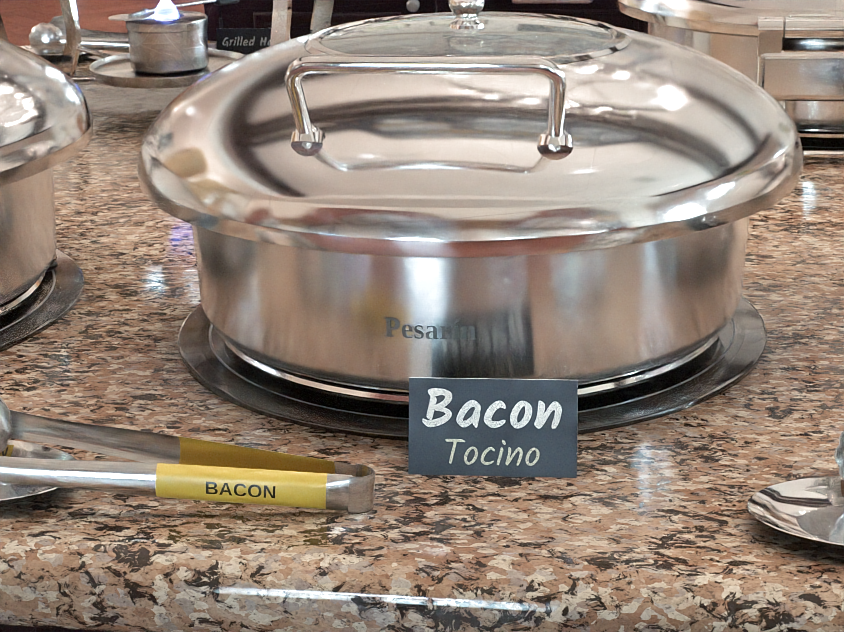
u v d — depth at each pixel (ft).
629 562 2.536
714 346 3.398
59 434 2.892
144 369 3.379
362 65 2.795
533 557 2.559
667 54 3.289
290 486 2.695
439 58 2.778
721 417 3.073
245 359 3.302
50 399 3.232
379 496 2.780
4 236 3.534
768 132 3.139
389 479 2.844
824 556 2.541
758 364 3.330
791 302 3.694
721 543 2.590
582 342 3.016
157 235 4.320
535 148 2.866
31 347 3.520
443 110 2.942
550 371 3.019
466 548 2.592
